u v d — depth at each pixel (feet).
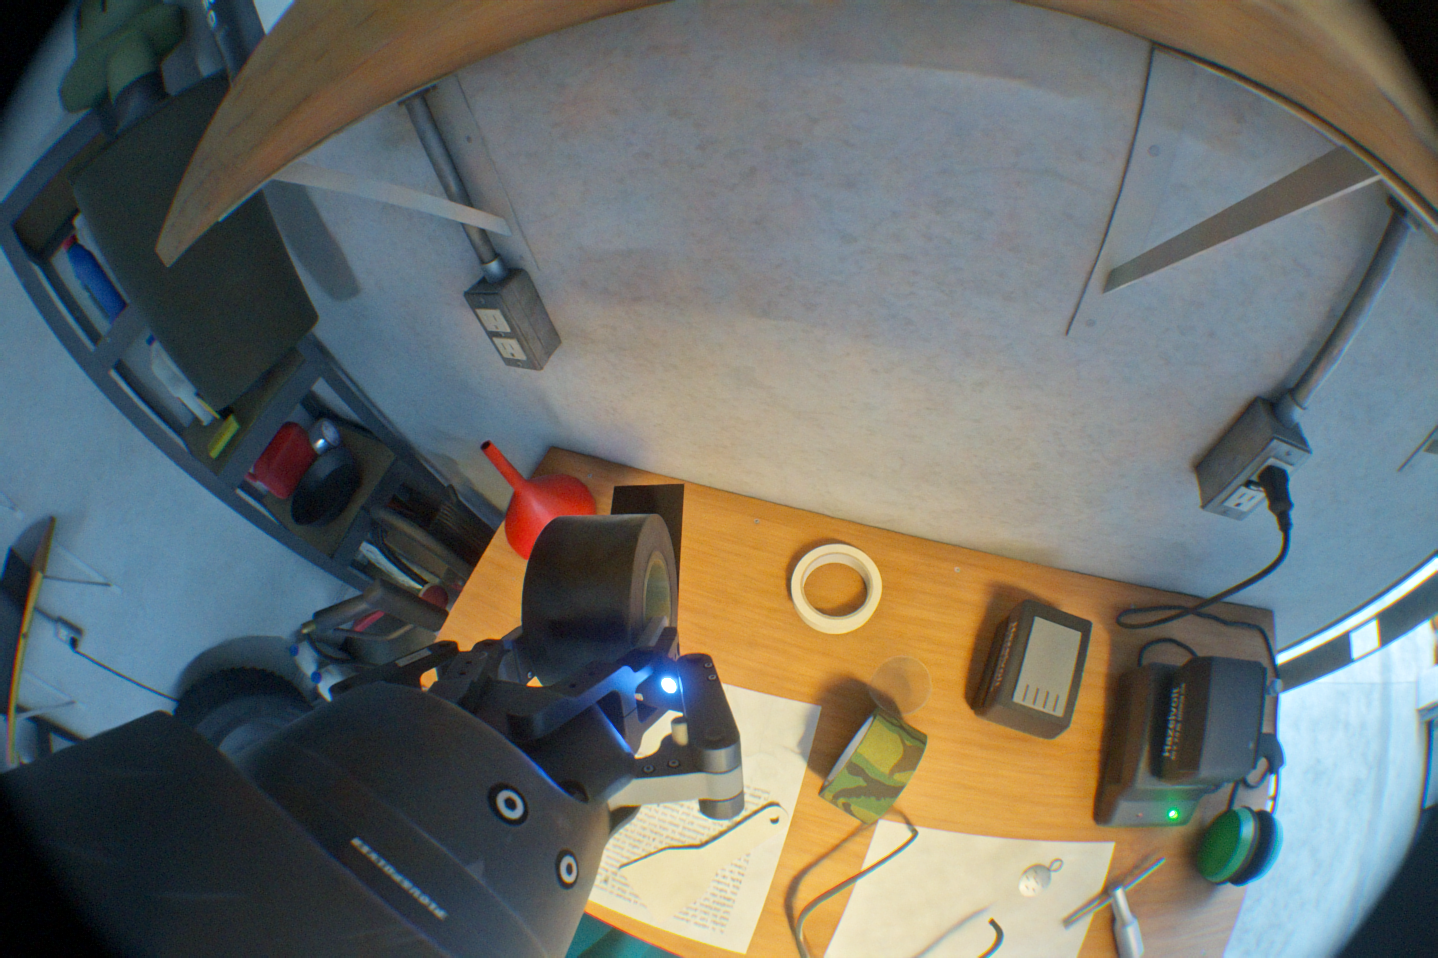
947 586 1.642
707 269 1.120
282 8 0.238
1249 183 0.375
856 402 1.318
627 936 2.279
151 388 2.167
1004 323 0.913
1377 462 0.430
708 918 1.051
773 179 0.857
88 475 1.531
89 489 1.545
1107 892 0.775
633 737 0.435
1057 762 1.155
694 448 1.869
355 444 3.717
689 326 1.314
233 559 3.267
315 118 0.204
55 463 1.133
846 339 1.144
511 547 1.986
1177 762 0.765
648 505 0.968
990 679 1.307
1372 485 0.475
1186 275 0.594
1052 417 1.053
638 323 1.378
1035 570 1.600
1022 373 0.995
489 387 2.109
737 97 0.728
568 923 0.176
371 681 0.383
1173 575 1.308
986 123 0.596
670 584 0.792
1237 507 0.758
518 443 2.553
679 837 1.246
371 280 1.691
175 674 2.369
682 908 1.071
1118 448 1.018
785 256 1.009
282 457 3.284
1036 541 1.512
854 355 1.177
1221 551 1.080
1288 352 0.526
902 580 1.691
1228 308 0.575
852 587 1.710
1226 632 1.182
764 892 1.094
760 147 0.805
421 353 2.093
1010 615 1.417
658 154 0.887
